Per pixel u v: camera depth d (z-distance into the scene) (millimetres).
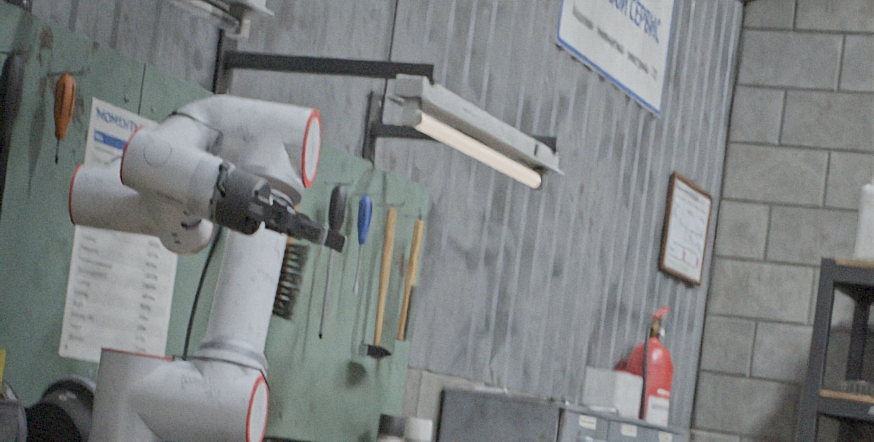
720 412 6281
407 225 4056
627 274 5539
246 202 2215
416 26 4087
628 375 4971
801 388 6166
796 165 6228
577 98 5004
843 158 6160
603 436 4533
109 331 3075
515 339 4794
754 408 6231
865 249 5527
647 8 5431
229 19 2612
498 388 4735
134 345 3146
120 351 2540
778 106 6269
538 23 4699
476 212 4478
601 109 5192
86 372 3030
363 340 3924
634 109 5432
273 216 2184
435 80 3188
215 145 2615
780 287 6222
